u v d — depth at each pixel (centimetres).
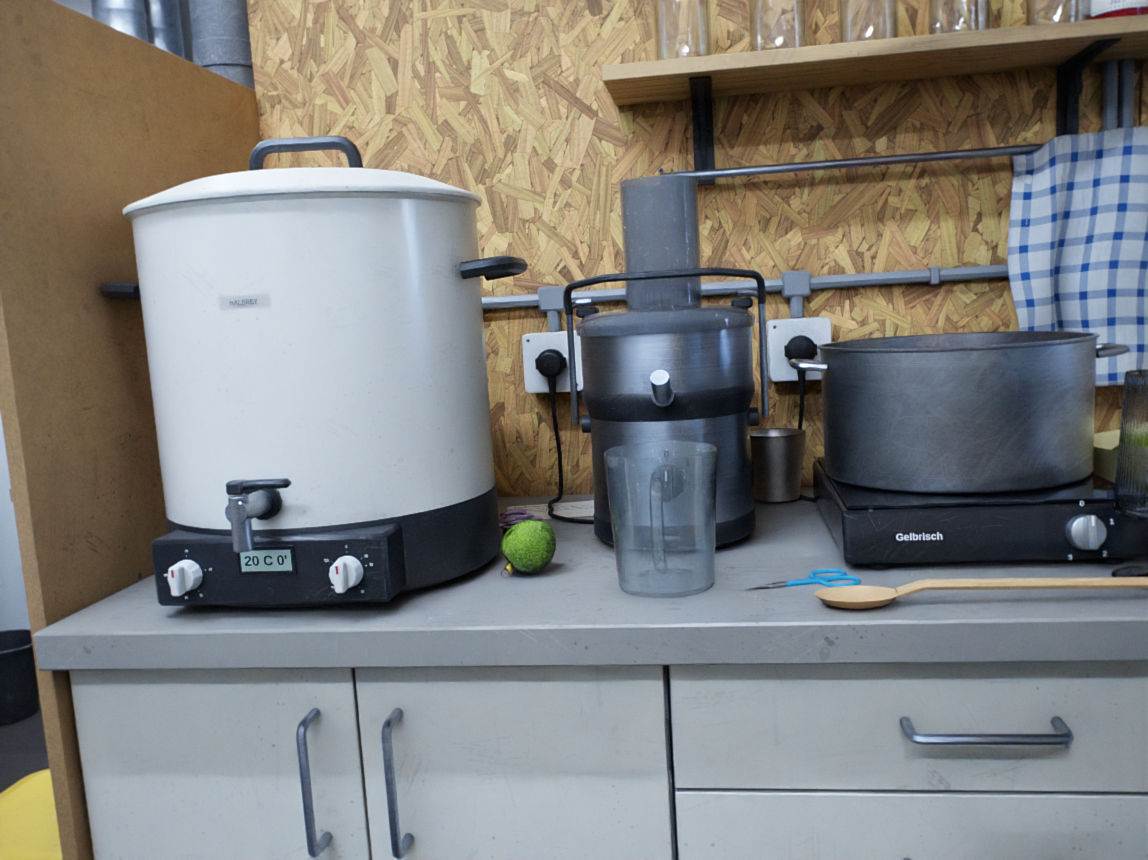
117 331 113.0
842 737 91.8
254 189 91.2
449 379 102.3
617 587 100.6
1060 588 87.6
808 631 86.6
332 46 147.0
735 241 143.3
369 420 96.6
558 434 145.0
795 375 140.0
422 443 100.0
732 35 139.4
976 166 137.5
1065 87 134.2
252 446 95.4
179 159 127.6
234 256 93.0
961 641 85.0
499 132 145.5
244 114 145.8
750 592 96.2
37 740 300.7
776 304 143.8
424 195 98.2
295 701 98.7
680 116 141.8
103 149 111.7
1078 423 104.3
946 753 90.7
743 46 139.4
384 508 98.1
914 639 85.5
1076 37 118.1
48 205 102.1
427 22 144.7
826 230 141.4
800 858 94.0
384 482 97.9
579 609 94.1
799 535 117.6
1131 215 128.6
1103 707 88.2
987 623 84.5
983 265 139.2
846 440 110.9
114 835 103.7
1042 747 89.4
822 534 117.4
